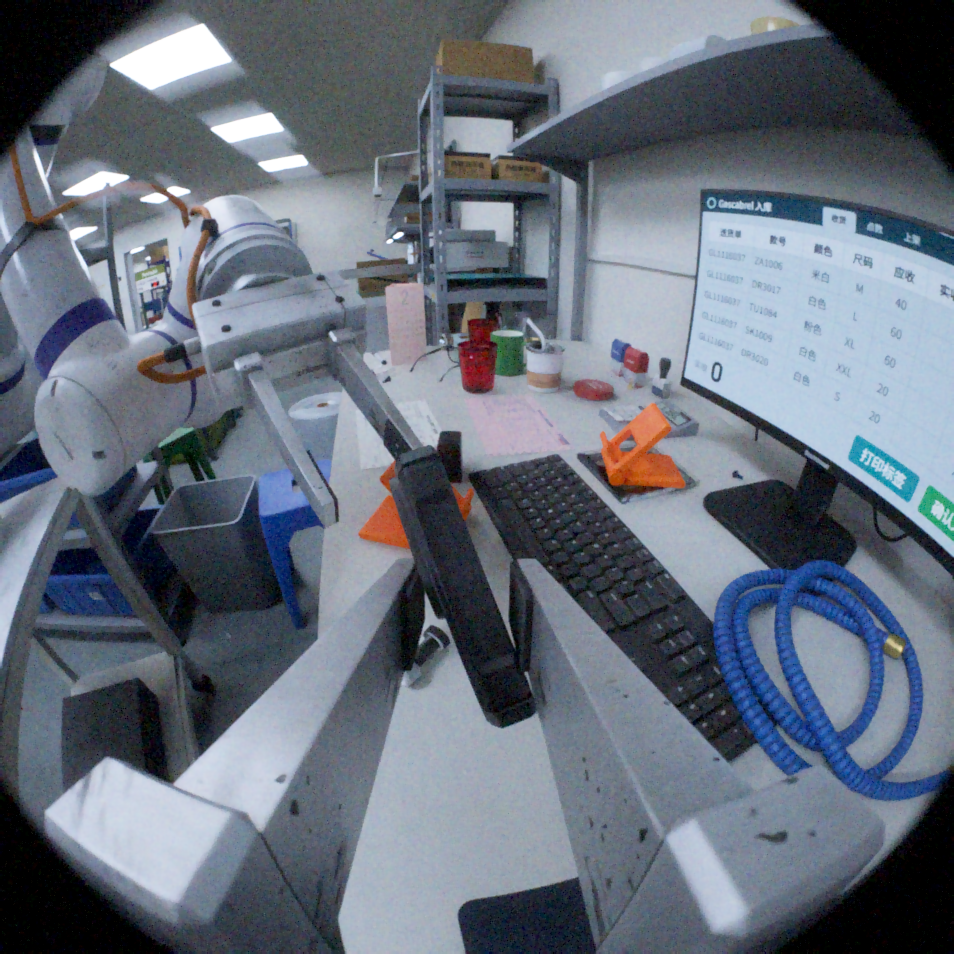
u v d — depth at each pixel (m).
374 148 3.925
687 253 0.737
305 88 1.867
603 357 1.089
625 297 1.015
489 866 0.165
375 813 0.196
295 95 1.948
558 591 0.084
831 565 0.309
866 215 0.213
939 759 0.103
